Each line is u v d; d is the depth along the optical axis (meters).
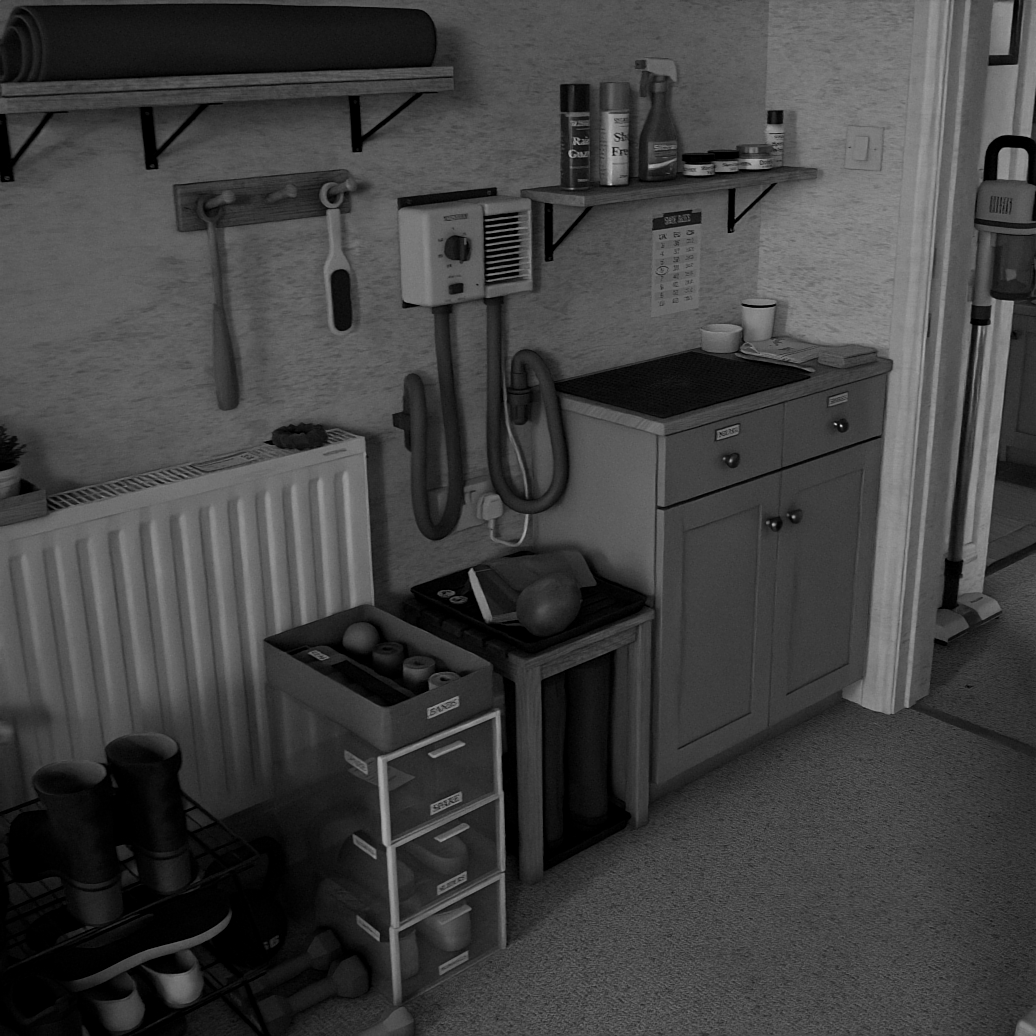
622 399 2.467
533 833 2.380
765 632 2.696
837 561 2.816
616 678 2.597
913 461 2.799
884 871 2.435
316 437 2.174
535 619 2.281
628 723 2.524
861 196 2.744
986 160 3.047
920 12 2.530
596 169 2.592
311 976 2.189
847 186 2.763
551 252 2.554
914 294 2.692
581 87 2.370
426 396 2.451
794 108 2.816
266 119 2.103
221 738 2.204
